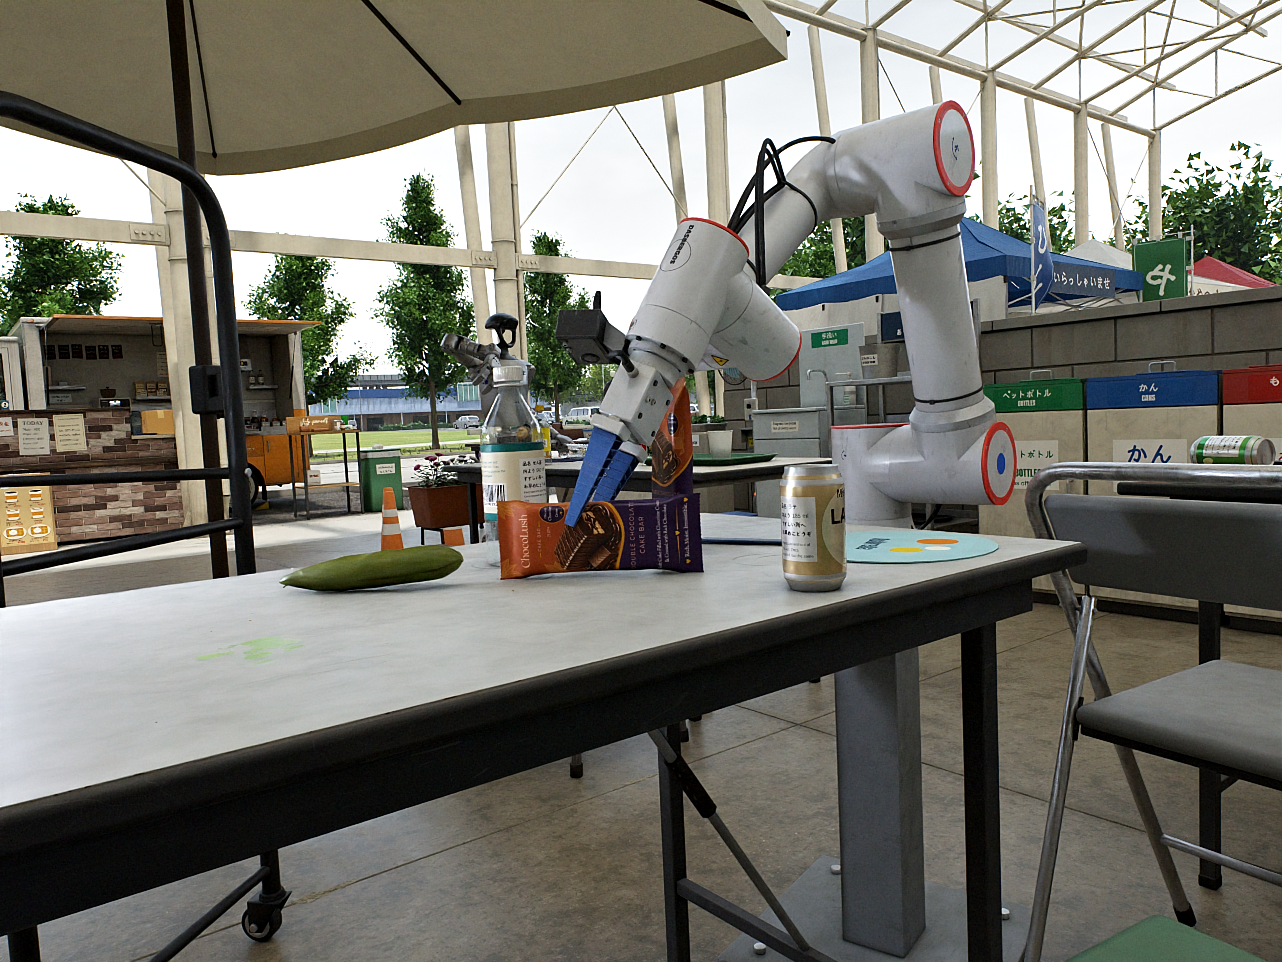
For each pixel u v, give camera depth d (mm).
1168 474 1039
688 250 907
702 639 632
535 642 637
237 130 4490
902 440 1329
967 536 1027
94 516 7946
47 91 3816
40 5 3394
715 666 662
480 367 3640
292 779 461
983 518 3984
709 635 638
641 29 3563
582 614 721
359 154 4385
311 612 781
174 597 887
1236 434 3196
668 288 901
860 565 884
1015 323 4561
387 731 490
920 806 1458
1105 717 1188
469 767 542
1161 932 699
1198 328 3935
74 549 1160
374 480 9549
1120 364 4198
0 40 3487
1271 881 1280
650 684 625
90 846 423
